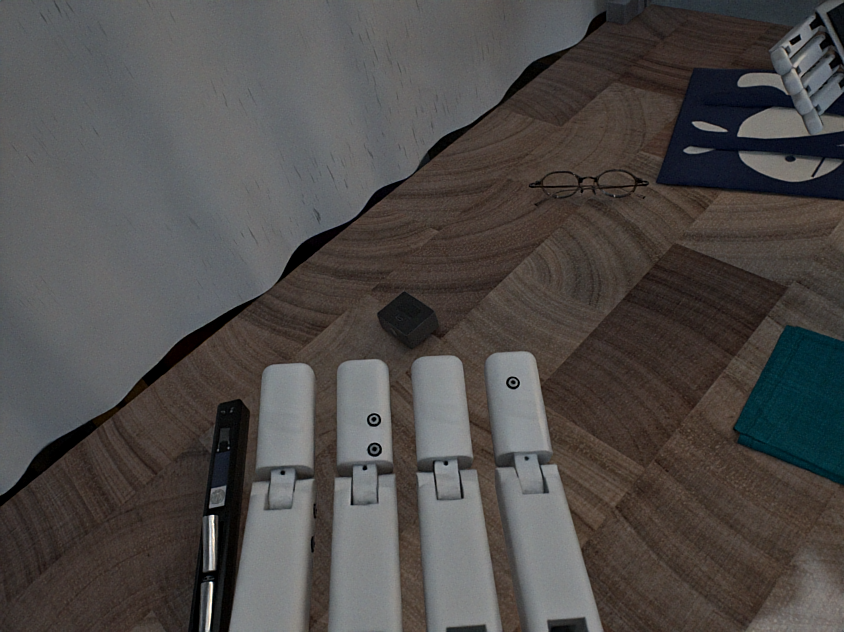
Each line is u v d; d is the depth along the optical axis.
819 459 0.542
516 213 0.850
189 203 0.750
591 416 0.628
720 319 0.666
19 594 0.647
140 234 0.741
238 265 0.824
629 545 0.539
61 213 0.673
